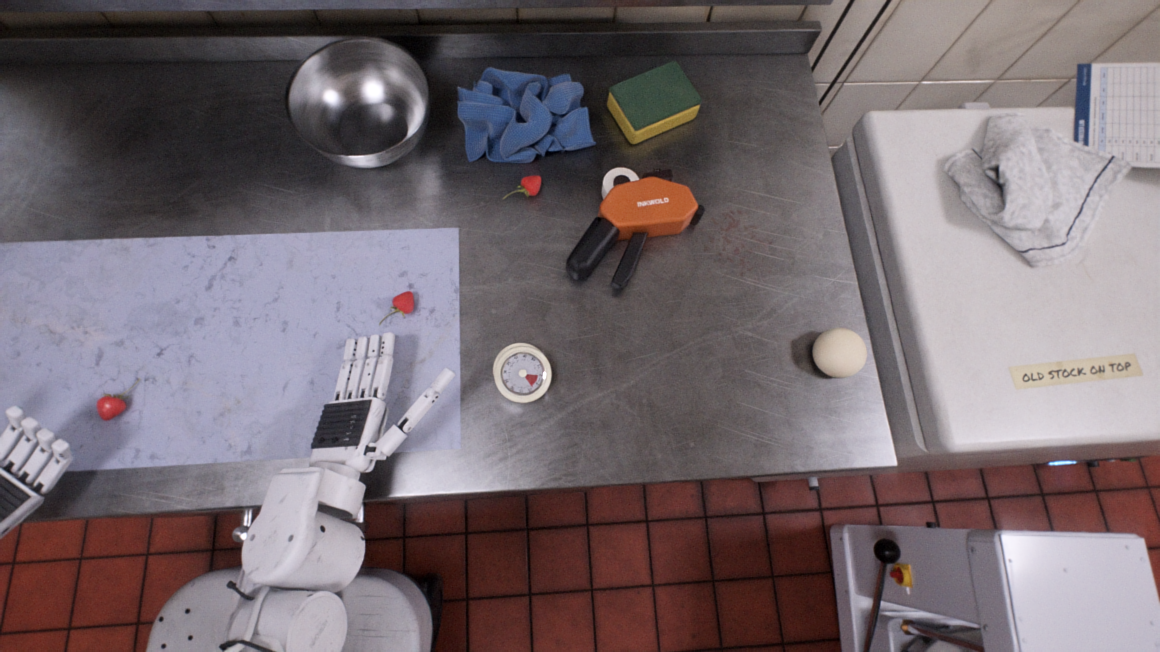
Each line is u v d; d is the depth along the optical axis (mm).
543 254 849
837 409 804
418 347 798
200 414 758
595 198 880
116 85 895
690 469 770
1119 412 833
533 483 755
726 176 902
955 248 897
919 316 863
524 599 1506
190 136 876
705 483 1613
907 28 992
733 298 844
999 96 1180
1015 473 1665
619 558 1546
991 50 1054
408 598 1171
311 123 856
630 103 878
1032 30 1014
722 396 801
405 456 757
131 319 790
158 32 867
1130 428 827
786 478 1458
